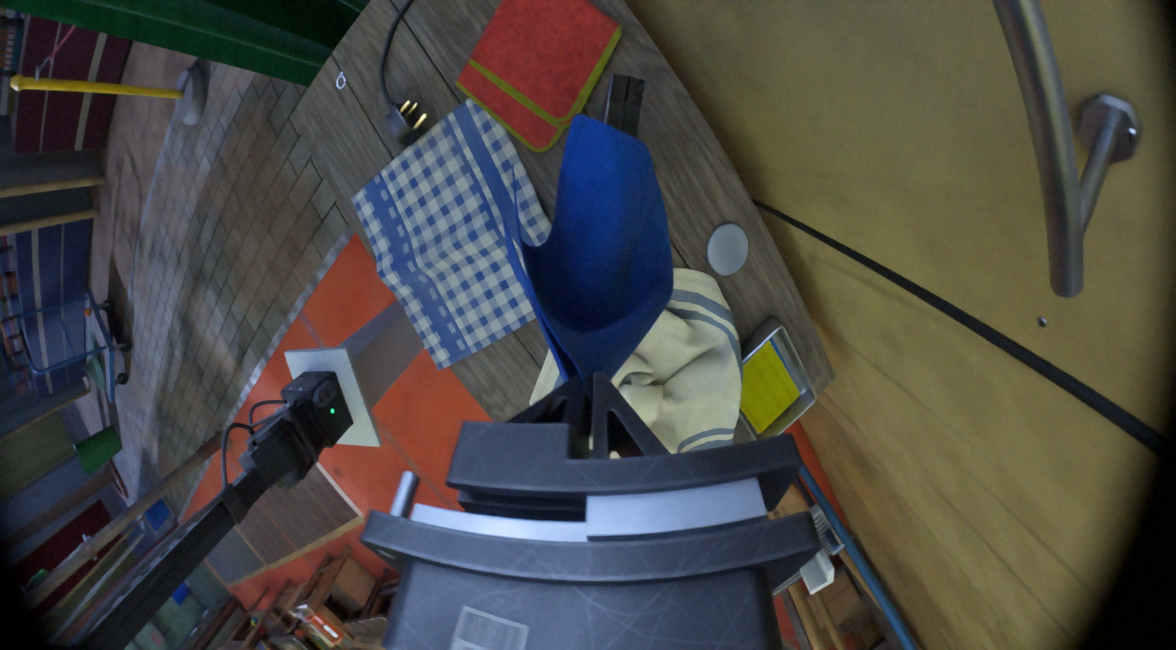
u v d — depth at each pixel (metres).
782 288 0.387
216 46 0.434
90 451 1.580
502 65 0.368
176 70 1.236
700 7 0.290
